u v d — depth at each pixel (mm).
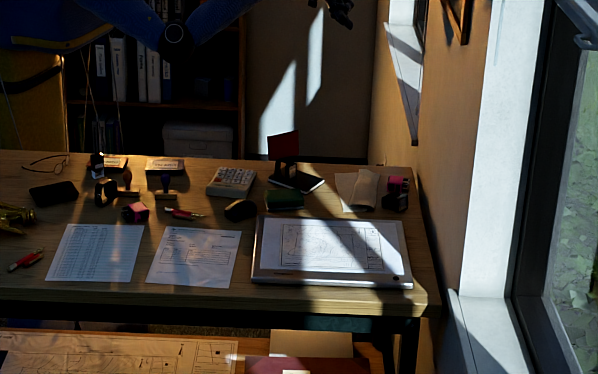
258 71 4794
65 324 3385
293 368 2801
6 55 3063
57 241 2414
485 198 2033
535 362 1896
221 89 4749
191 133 4605
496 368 1896
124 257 2356
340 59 4765
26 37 2940
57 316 2297
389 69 3927
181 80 4796
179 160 2844
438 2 2594
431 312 2236
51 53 2966
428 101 2727
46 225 2486
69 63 4571
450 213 2280
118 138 4635
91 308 2287
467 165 2076
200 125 4661
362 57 4759
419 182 2865
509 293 2127
